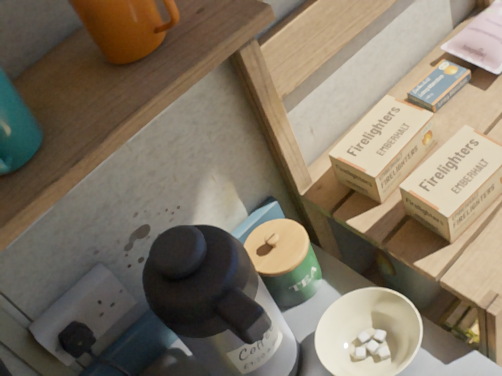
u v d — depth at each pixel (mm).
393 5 1156
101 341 1038
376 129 1094
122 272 1005
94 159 619
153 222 1004
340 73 1141
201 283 807
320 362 1021
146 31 667
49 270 909
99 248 954
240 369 913
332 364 966
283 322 965
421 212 1001
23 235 856
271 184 1148
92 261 956
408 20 1204
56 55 752
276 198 1173
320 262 1143
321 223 1228
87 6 626
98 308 955
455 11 1295
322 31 1030
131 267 1013
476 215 996
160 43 689
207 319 806
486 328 946
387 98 1133
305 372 1017
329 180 1148
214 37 671
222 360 890
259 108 1008
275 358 941
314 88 1113
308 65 1043
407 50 1242
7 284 870
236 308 787
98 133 626
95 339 943
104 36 656
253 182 1115
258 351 901
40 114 681
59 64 736
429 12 1237
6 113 593
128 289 1029
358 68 1167
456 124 1141
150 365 1110
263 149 1096
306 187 1151
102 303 956
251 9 684
